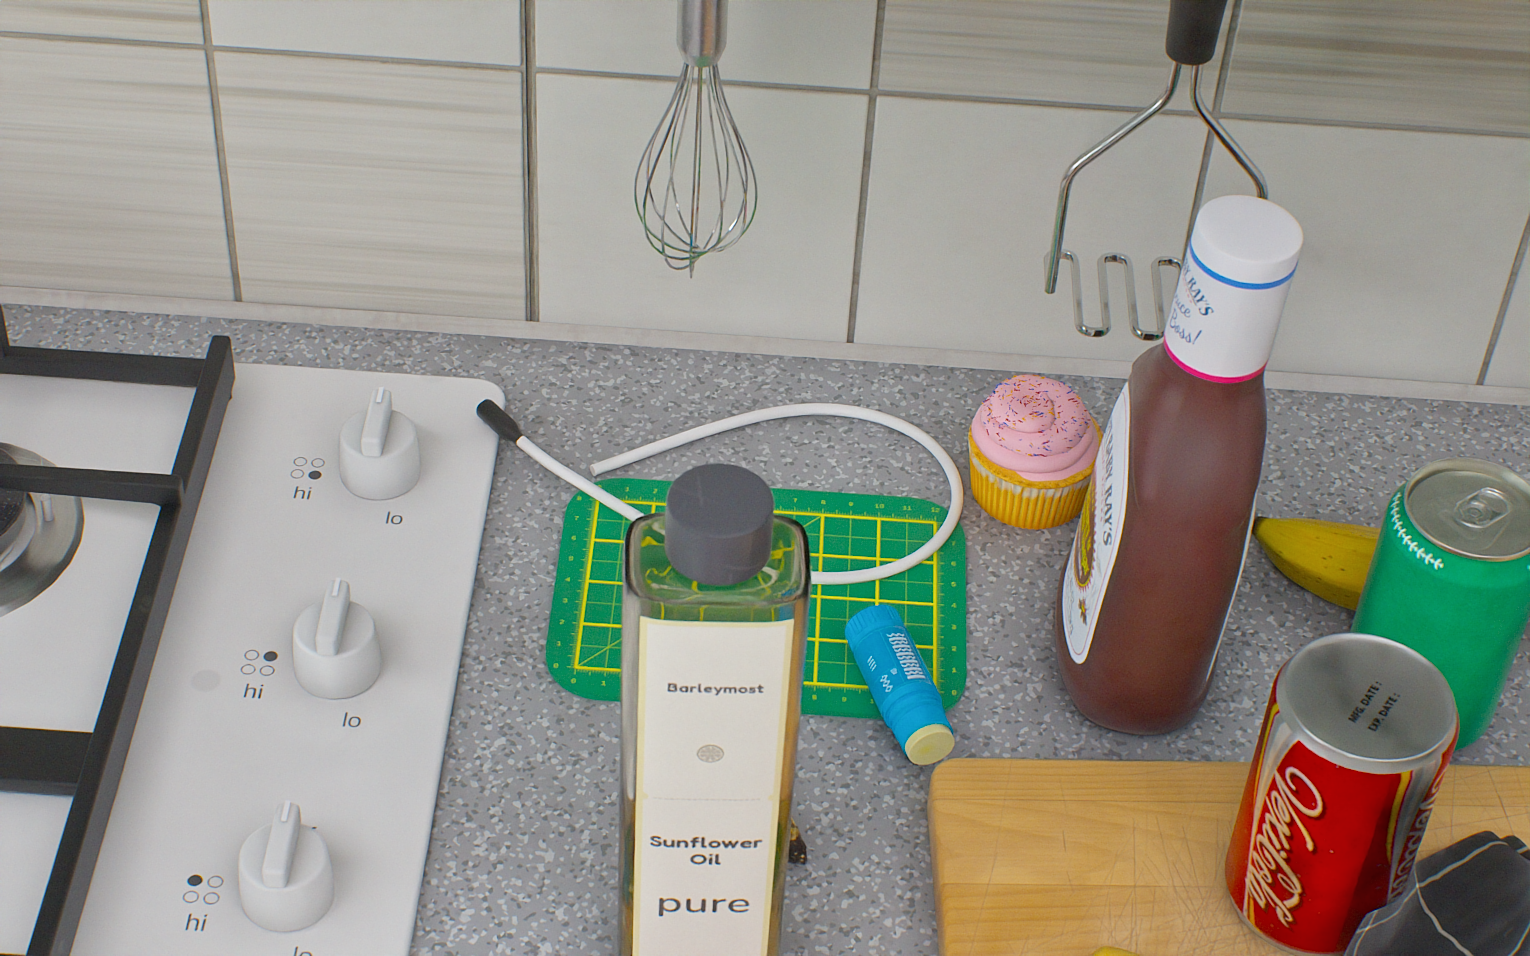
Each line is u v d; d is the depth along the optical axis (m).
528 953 1.027
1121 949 0.997
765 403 1.259
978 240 1.237
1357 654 0.974
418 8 1.164
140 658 1.085
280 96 1.200
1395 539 1.054
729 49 1.171
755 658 0.875
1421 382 1.283
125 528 1.173
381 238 1.255
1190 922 1.025
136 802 1.064
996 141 1.198
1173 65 1.093
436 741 1.093
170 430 1.219
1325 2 1.139
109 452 1.207
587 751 1.101
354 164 1.225
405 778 1.079
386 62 1.186
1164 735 1.122
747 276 1.259
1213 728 1.126
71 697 1.102
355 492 1.192
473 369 1.267
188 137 1.219
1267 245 0.981
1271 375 1.283
